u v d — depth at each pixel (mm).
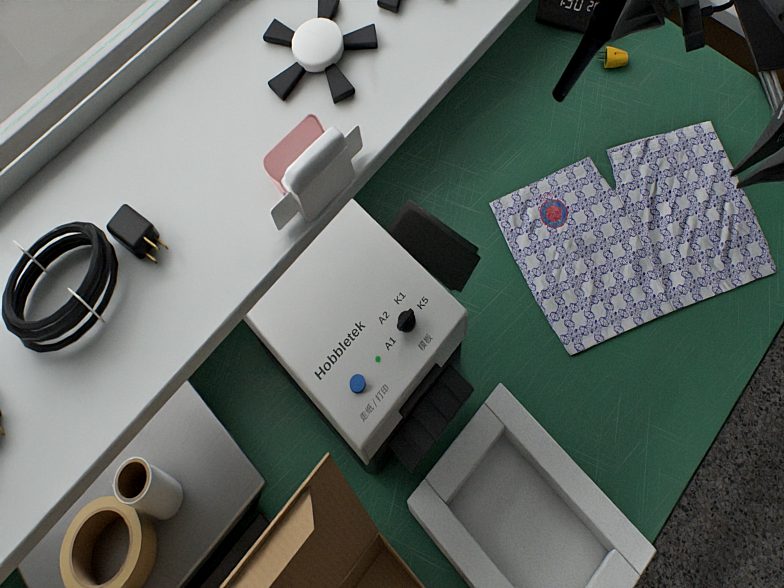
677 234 1052
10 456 540
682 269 1027
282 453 954
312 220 614
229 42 713
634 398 953
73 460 535
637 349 982
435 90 667
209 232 616
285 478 939
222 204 628
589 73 1202
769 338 976
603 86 1188
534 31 1252
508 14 705
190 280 596
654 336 989
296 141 620
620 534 823
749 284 1013
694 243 1044
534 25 1259
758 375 1770
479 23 700
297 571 659
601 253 1048
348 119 659
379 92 671
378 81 677
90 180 650
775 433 1705
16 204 644
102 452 536
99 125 678
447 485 861
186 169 647
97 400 555
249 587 550
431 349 826
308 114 665
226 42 713
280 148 613
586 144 1139
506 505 885
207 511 824
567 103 1178
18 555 515
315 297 867
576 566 848
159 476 768
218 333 577
